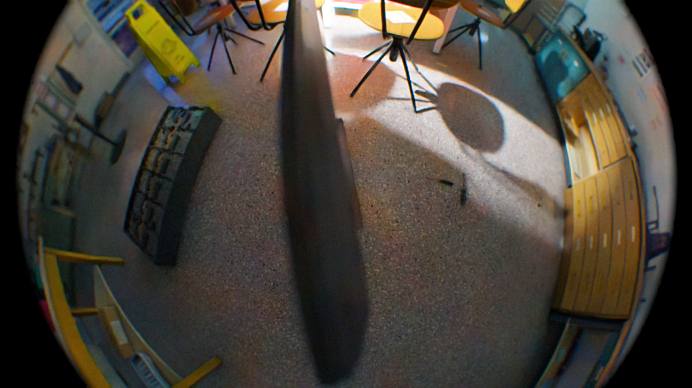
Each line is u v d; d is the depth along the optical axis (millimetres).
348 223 226
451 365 598
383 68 1141
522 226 819
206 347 613
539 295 667
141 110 1146
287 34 279
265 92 1085
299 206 187
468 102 1071
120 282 647
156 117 1088
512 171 924
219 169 930
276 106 1046
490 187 894
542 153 971
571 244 667
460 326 676
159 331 588
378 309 730
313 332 149
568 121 890
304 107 226
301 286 164
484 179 908
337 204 215
